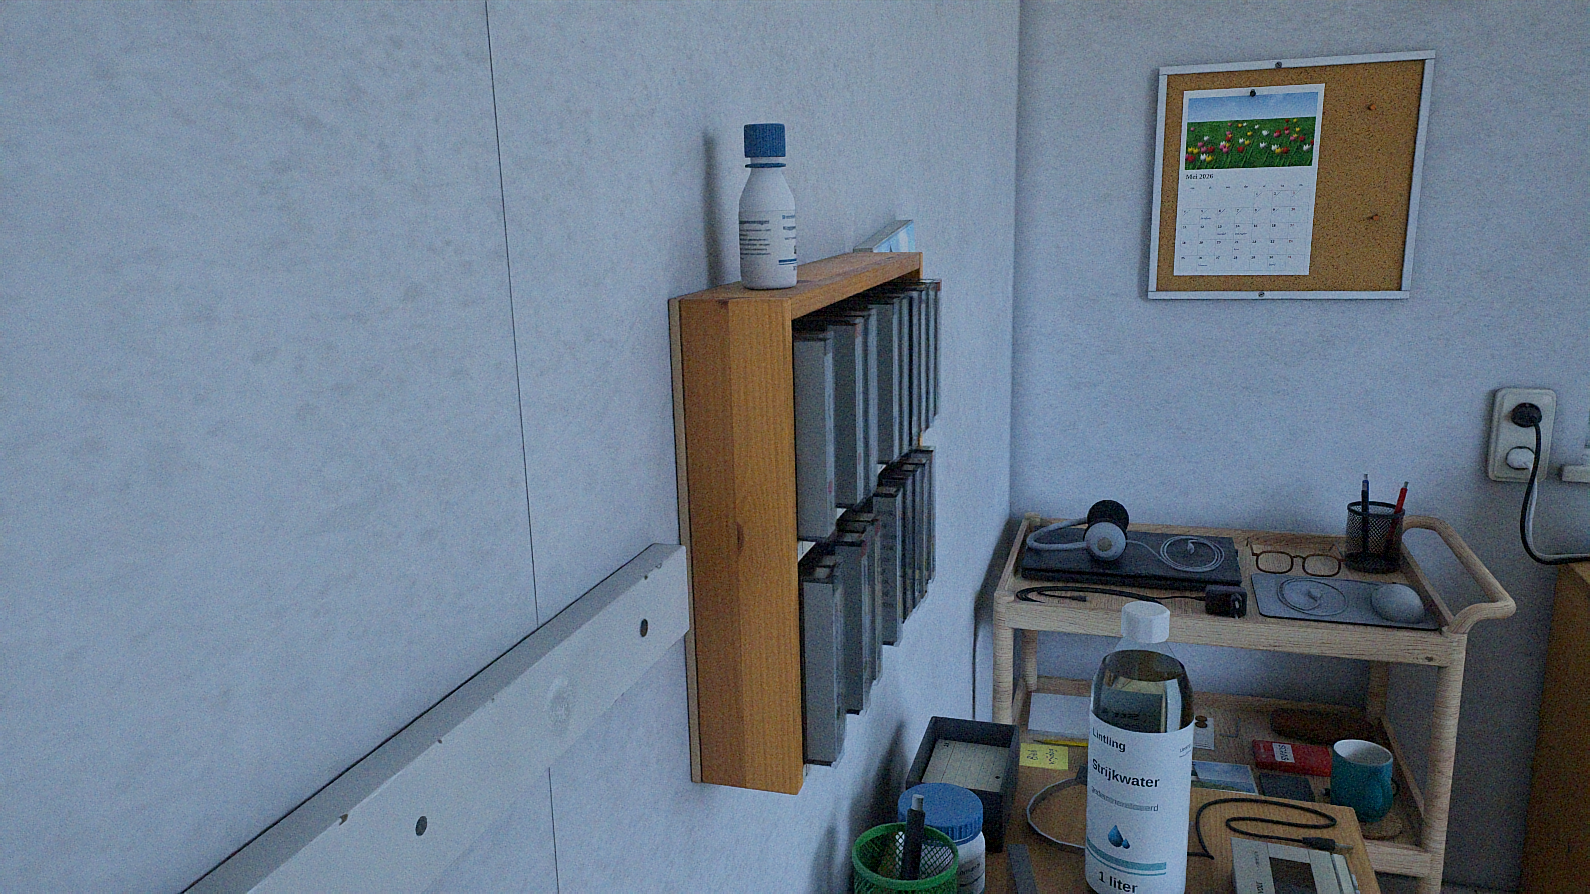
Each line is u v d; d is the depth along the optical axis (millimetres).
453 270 402
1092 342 2054
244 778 319
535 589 466
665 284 577
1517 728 1996
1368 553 1846
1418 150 1827
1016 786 1168
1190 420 2035
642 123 544
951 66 1345
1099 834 946
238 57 306
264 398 319
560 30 466
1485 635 1976
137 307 279
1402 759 1853
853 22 908
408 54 374
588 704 476
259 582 321
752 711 620
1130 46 1928
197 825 304
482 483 426
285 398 327
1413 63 1808
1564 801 1837
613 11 510
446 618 408
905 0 1088
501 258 432
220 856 312
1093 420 2085
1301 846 1060
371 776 354
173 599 293
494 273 427
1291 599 1734
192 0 291
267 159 317
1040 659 2217
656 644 541
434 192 390
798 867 862
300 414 333
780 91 740
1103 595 1780
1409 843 1664
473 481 420
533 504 461
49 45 255
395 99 368
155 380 285
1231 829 1088
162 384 287
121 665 279
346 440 352
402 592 383
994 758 1155
